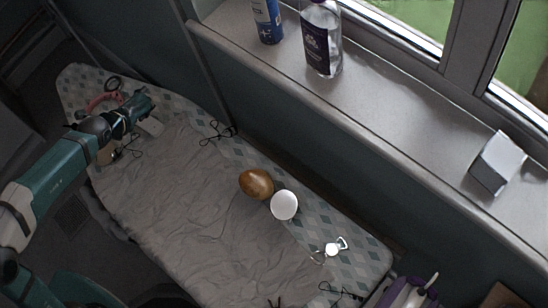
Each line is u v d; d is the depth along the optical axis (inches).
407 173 33.20
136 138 45.94
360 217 56.14
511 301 34.99
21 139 84.73
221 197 41.83
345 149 41.57
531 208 29.73
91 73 51.15
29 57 99.26
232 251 39.49
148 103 40.84
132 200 43.04
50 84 99.12
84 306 36.61
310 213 39.95
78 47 102.59
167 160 44.36
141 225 41.79
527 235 28.95
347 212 56.98
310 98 36.59
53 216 83.79
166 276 75.50
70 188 85.96
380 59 37.20
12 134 81.86
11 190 27.19
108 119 36.50
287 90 37.55
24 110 97.33
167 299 63.68
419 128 34.01
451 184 31.72
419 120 34.29
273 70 38.33
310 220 39.68
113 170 44.81
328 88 36.74
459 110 34.10
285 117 46.58
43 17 96.24
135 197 43.15
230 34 40.78
